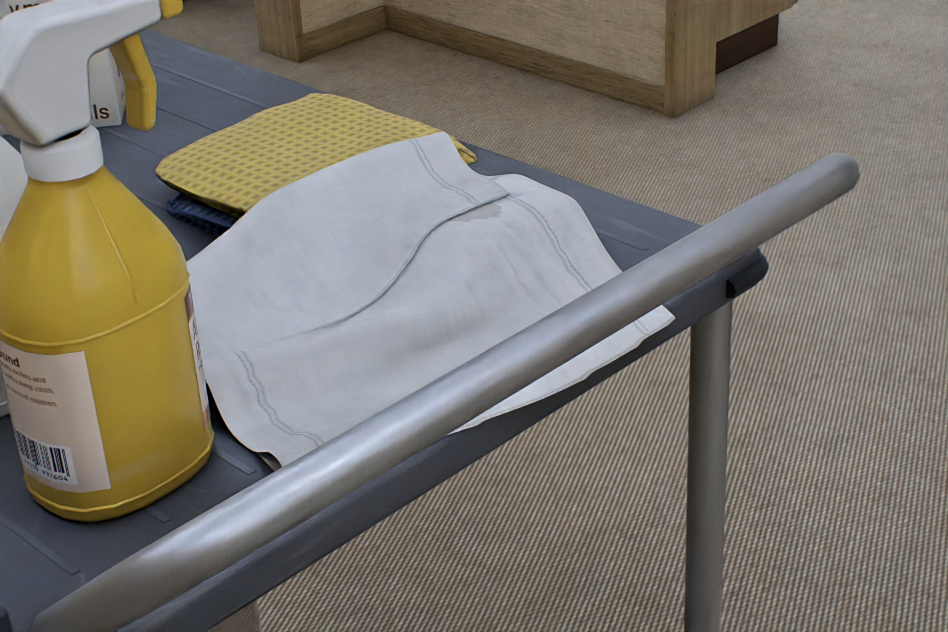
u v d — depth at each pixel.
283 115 1.064
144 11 0.693
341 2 3.710
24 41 0.654
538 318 0.885
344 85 3.533
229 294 0.916
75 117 0.681
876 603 1.963
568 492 2.191
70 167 0.685
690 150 3.145
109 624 0.611
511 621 1.967
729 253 0.763
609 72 3.370
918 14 3.741
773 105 3.318
